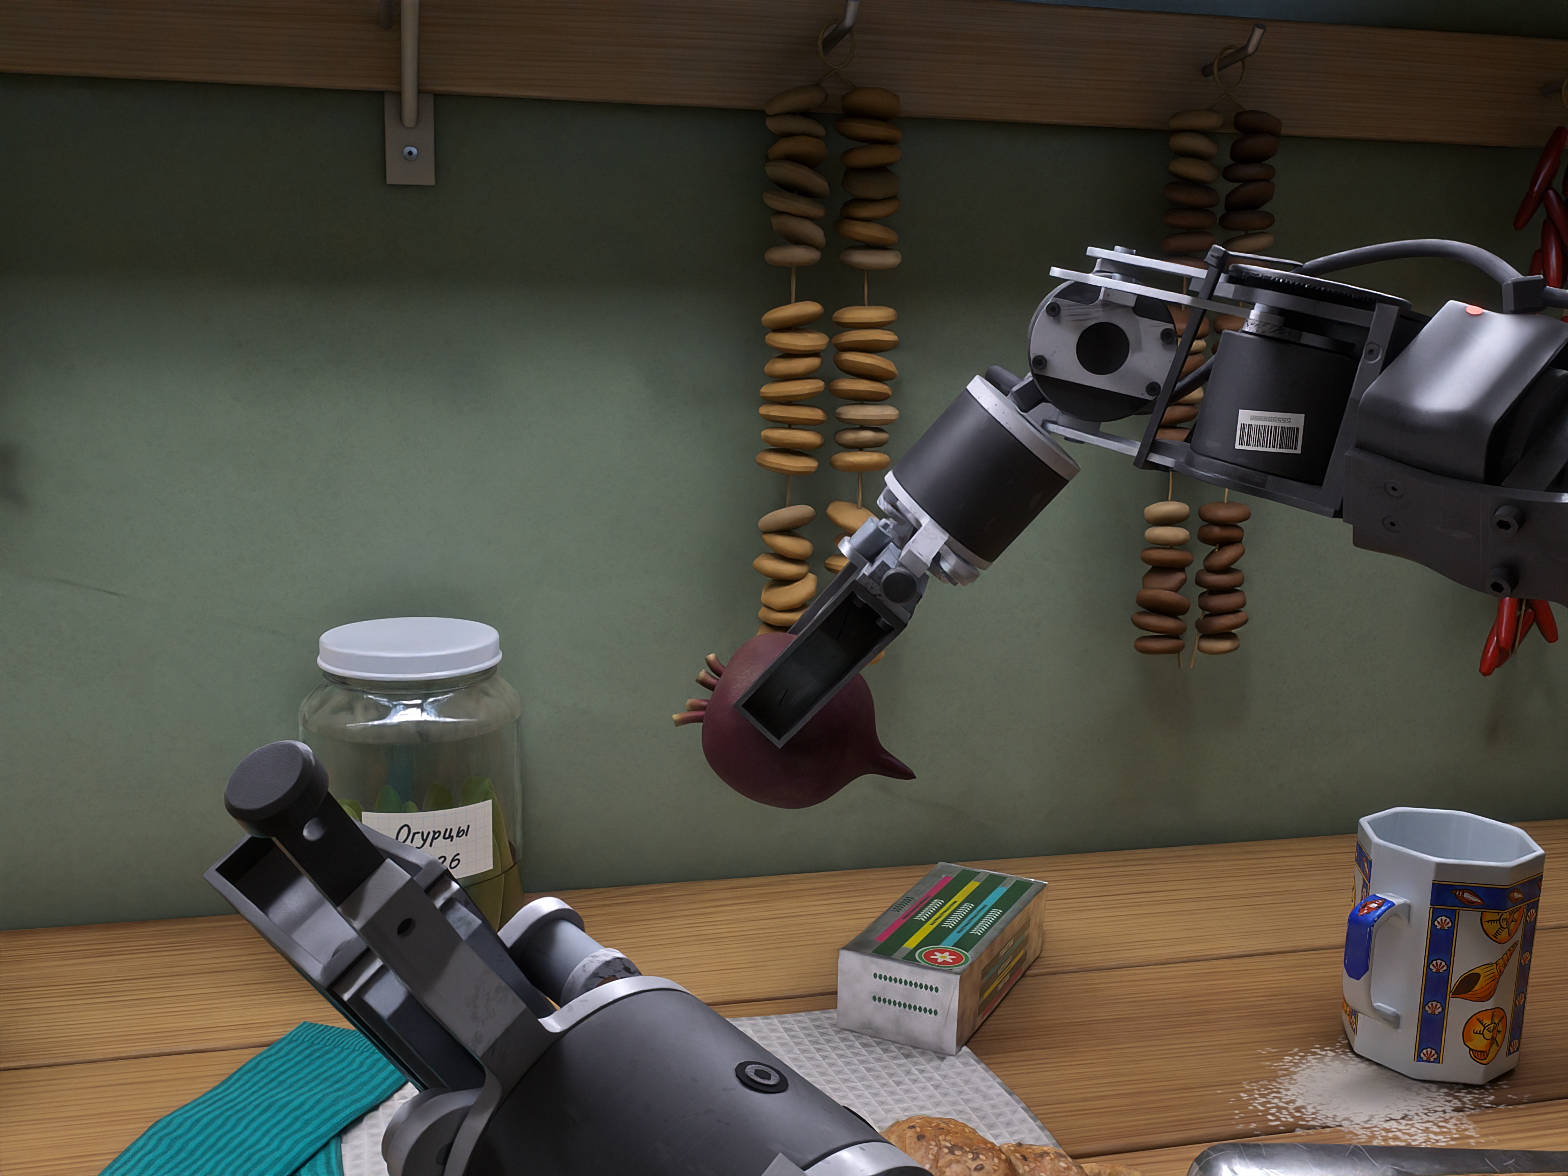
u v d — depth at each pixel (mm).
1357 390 519
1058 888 882
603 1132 225
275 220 768
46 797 793
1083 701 925
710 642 863
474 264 794
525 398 813
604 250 809
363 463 800
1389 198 911
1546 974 782
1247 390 545
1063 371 593
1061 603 909
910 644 892
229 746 810
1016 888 775
